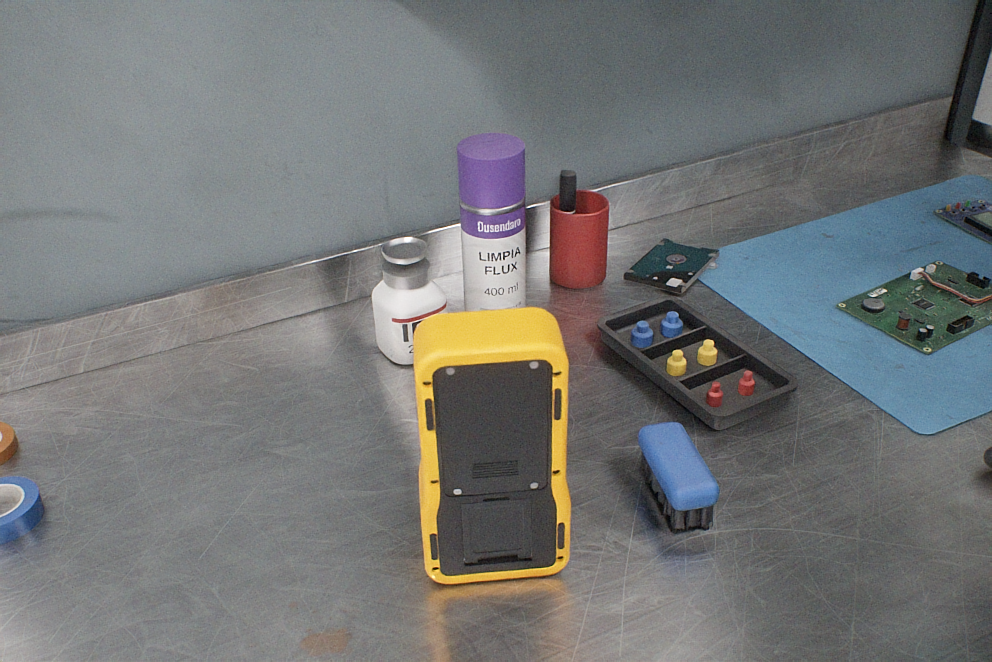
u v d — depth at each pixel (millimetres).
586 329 1026
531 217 1141
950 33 1328
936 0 1287
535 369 637
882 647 688
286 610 728
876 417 894
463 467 678
